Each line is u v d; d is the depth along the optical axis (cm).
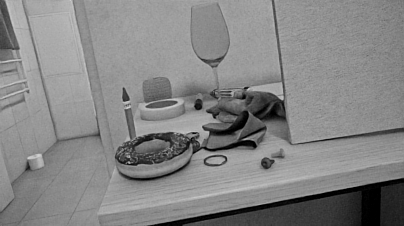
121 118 85.3
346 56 37.8
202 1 81.2
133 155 35.9
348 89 38.8
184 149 36.6
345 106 39.3
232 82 87.2
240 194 31.2
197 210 30.9
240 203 31.4
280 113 52.5
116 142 86.7
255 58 86.5
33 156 246.2
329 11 36.7
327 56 37.9
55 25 290.0
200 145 45.0
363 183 32.8
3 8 226.2
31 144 259.4
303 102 39.4
